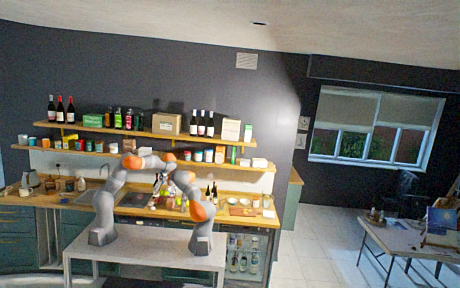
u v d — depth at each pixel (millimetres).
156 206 2795
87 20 2092
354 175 5137
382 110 4942
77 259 2806
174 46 2847
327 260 3630
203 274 2855
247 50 2859
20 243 2753
